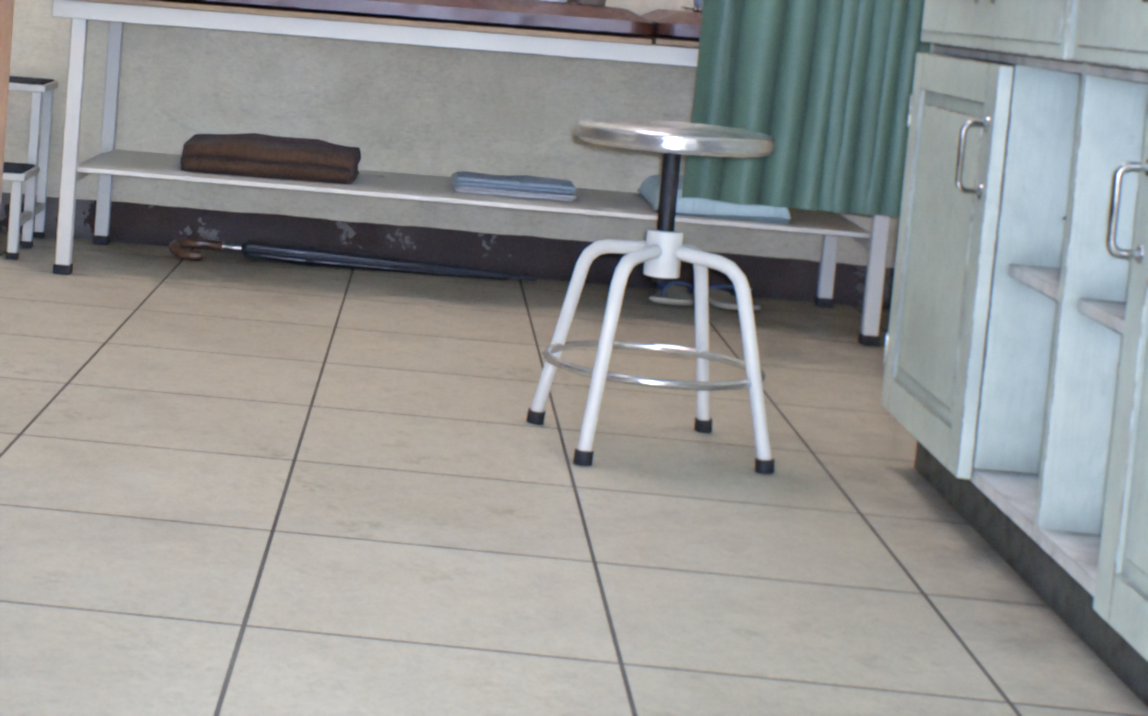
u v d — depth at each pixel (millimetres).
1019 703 2237
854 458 3405
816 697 2206
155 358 3807
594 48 4578
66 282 4608
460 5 4587
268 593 2427
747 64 4199
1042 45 2631
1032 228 2838
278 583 2470
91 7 4666
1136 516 2167
